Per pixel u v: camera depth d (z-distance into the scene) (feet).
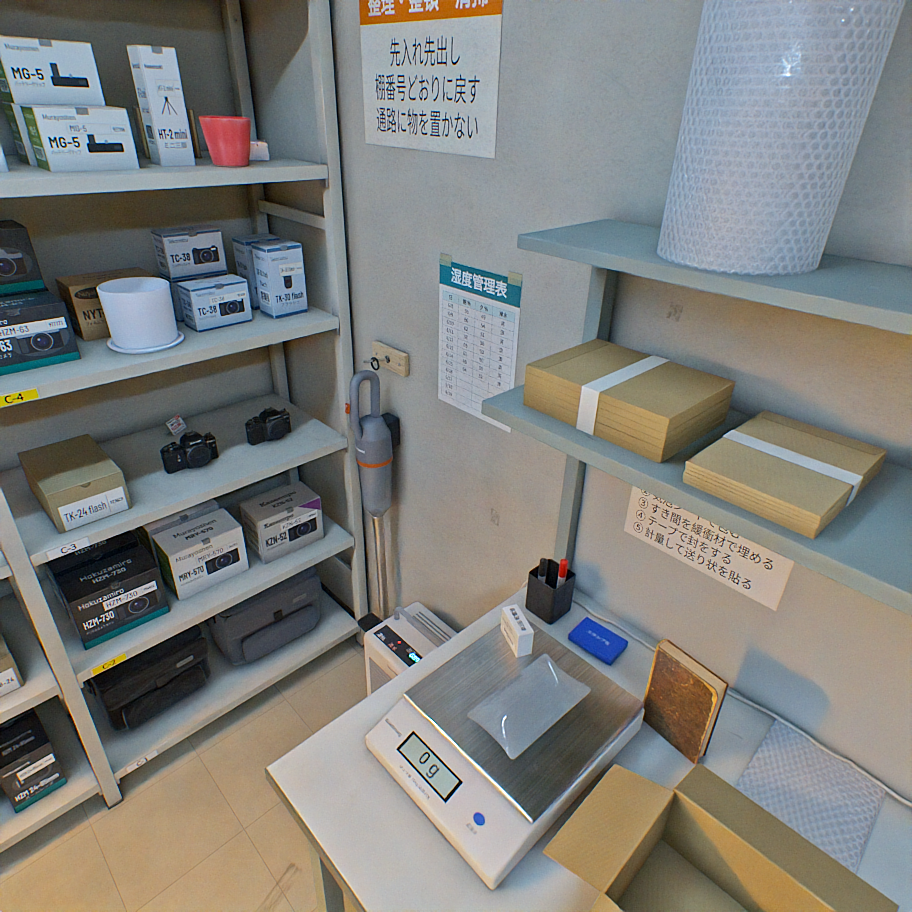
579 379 3.067
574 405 3.079
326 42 4.678
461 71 3.977
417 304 5.050
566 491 4.275
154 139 4.529
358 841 3.075
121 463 5.756
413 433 5.693
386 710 3.714
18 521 4.970
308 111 5.273
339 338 5.775
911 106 2.477
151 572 5.576
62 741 6.159
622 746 3.499
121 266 5.640
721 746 3.570
